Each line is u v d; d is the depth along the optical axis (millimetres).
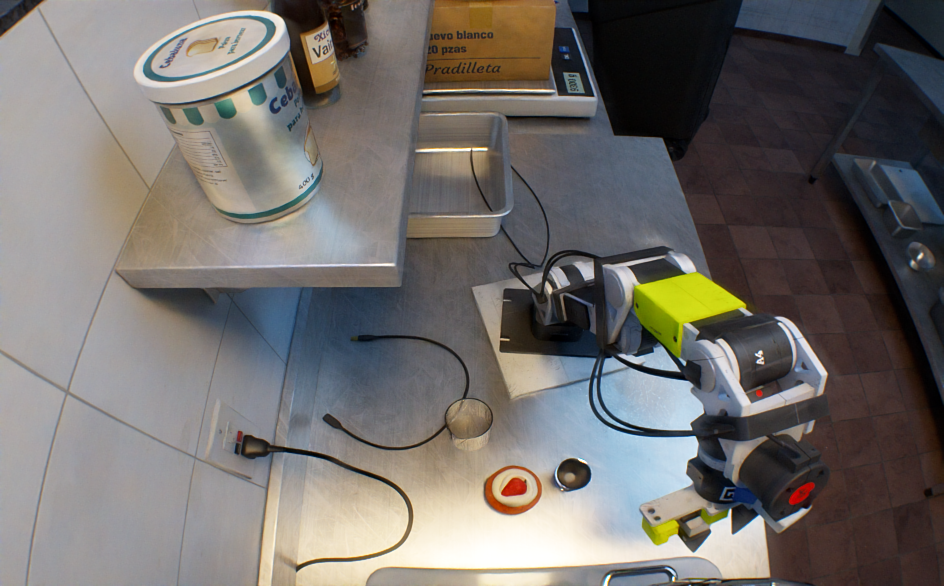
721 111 2633
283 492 639
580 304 627
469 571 603
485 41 1093
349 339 871
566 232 993
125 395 361
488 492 674
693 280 450
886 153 2477
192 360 474
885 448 1522
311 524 692
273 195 353
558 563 654
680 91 2014
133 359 376
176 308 448
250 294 621
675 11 1707
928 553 1259
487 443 763
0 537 206
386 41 521
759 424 307
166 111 279
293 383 720
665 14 1743
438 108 1221
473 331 875
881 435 1553
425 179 1083
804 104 2718
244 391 592
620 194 1050
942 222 1865
